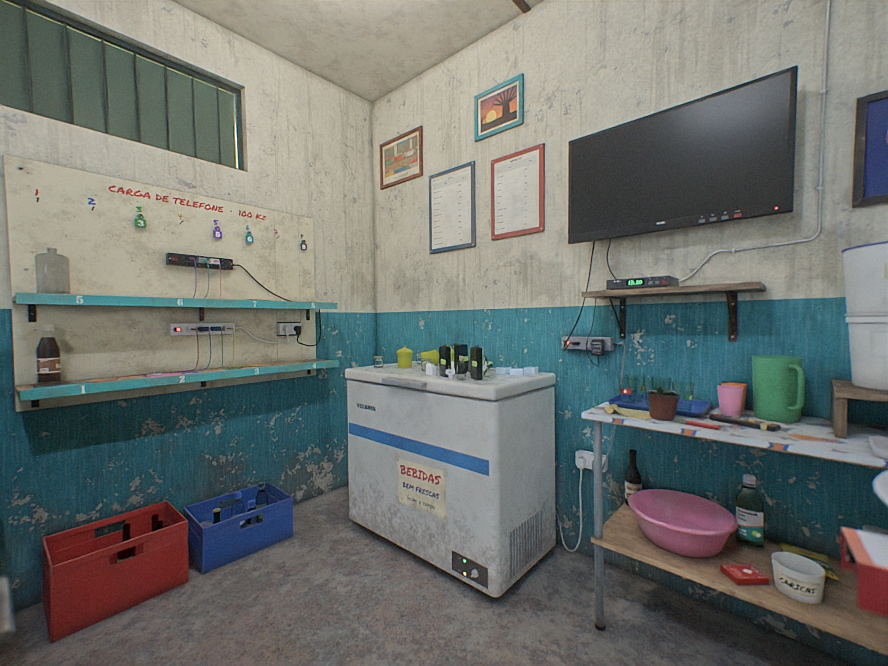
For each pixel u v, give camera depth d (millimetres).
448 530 1662
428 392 1738
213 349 2054
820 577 1103
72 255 1668
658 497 1555
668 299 1613
